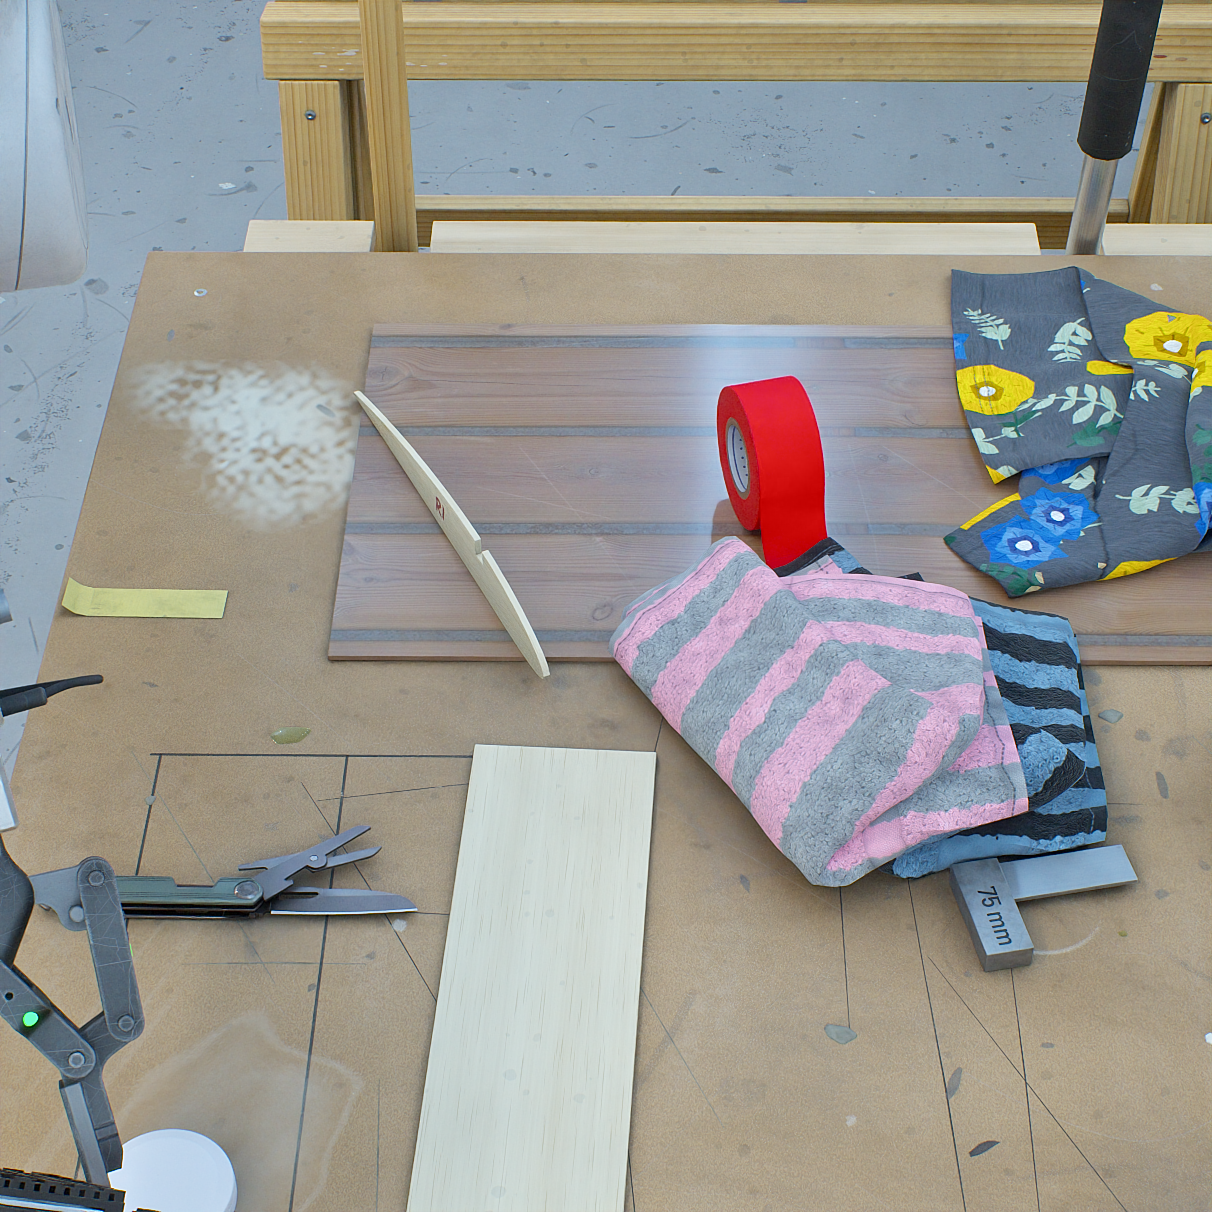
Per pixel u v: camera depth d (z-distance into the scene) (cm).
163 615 117.0
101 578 119.1
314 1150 95.1
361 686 113.6
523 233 145.4
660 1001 100.2
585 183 296.6
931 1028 99.2
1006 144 302.3
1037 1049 98.4
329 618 116.9
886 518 121.4
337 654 114.6
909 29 175.4
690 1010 99.9
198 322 134.1
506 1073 97.3
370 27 132.5
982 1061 98.0
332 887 104.7
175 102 310.4
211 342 132.8
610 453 125.2
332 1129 95.8
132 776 109.5
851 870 102.7
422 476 121.3
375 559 119.4
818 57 176.5
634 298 135.5
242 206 293.4
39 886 81.1
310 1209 93.1
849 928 103.0
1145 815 107.5
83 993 100.7
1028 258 138.1
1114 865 104.5
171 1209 91.6
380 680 113.8
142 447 126.3
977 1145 95.0
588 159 300.4
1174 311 131.8
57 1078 97.6
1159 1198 93.3
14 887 80.3
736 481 120.5
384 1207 93.2
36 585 244.8
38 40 114.8
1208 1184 93.7
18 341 274.2
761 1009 99.9
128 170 299.2
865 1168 94.3
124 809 108.1
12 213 115.9
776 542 117.9
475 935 102.4
